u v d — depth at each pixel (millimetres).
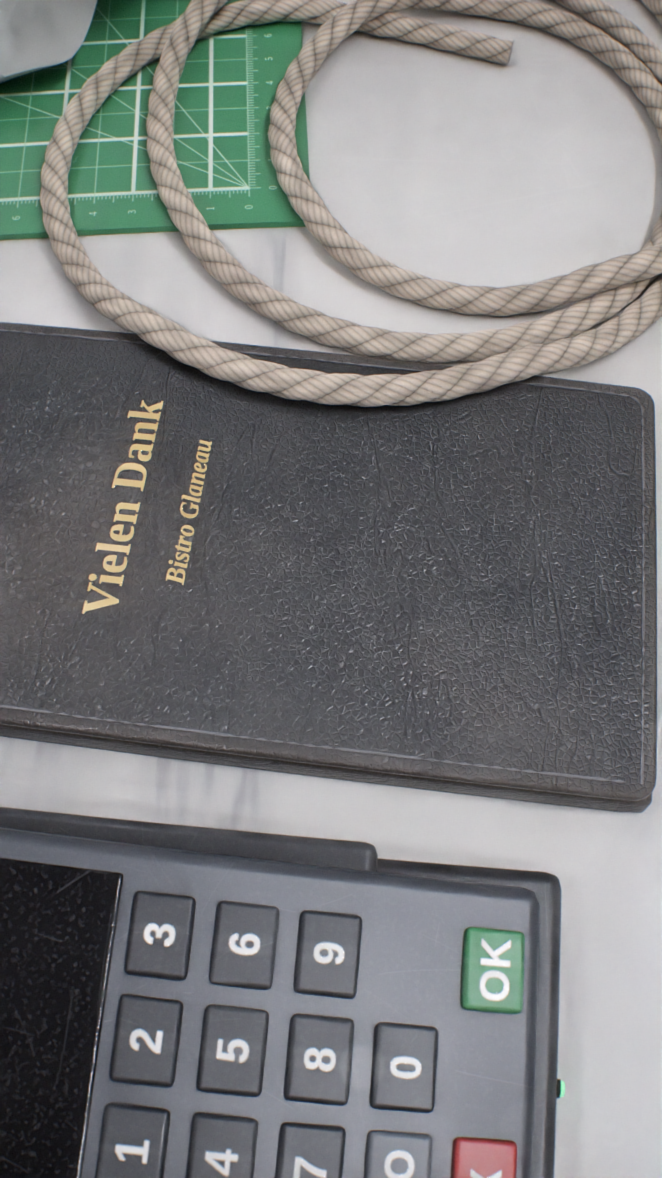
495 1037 236
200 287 368
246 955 236
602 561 315
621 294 357
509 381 336
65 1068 225
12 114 397
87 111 388
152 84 403
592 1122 267
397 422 334
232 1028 230
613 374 355
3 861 240
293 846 266
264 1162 222
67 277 369
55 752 304
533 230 379
